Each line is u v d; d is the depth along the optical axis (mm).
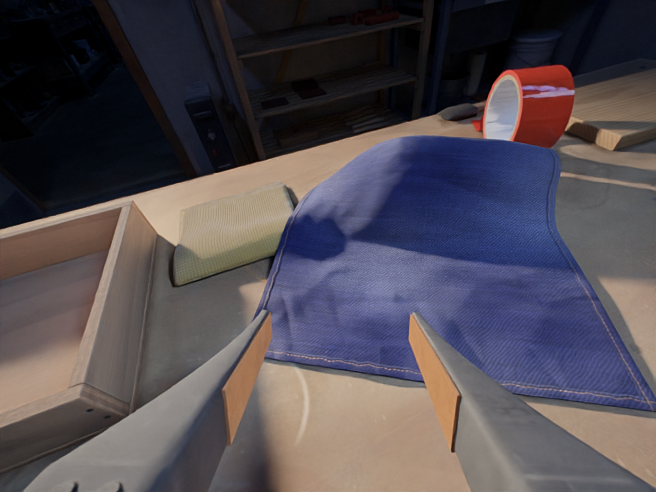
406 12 1918
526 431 70
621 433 160
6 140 3075
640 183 302
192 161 2071
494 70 2434
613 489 57
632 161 329
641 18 1658
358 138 443
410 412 176
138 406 196
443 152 258
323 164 398
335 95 1649
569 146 365
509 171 262
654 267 230
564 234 264
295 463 165
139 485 58
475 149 257
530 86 295
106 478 59
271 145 1891
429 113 1833
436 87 1730
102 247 304
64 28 3874
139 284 250
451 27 1591
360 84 1716
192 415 76
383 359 197
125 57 1580
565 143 371
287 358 206
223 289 260
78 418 166
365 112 2030
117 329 202
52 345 230
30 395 204
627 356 184
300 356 206
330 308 231
